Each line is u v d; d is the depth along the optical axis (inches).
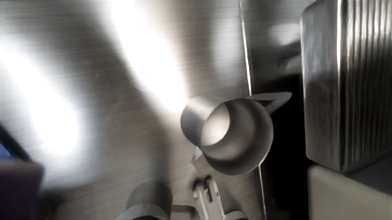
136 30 7.56
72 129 7.42
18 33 6.34
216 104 5.05
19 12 6.25
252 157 5.88
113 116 7.85
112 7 7.13
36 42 6.54
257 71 9.89
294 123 11.51
